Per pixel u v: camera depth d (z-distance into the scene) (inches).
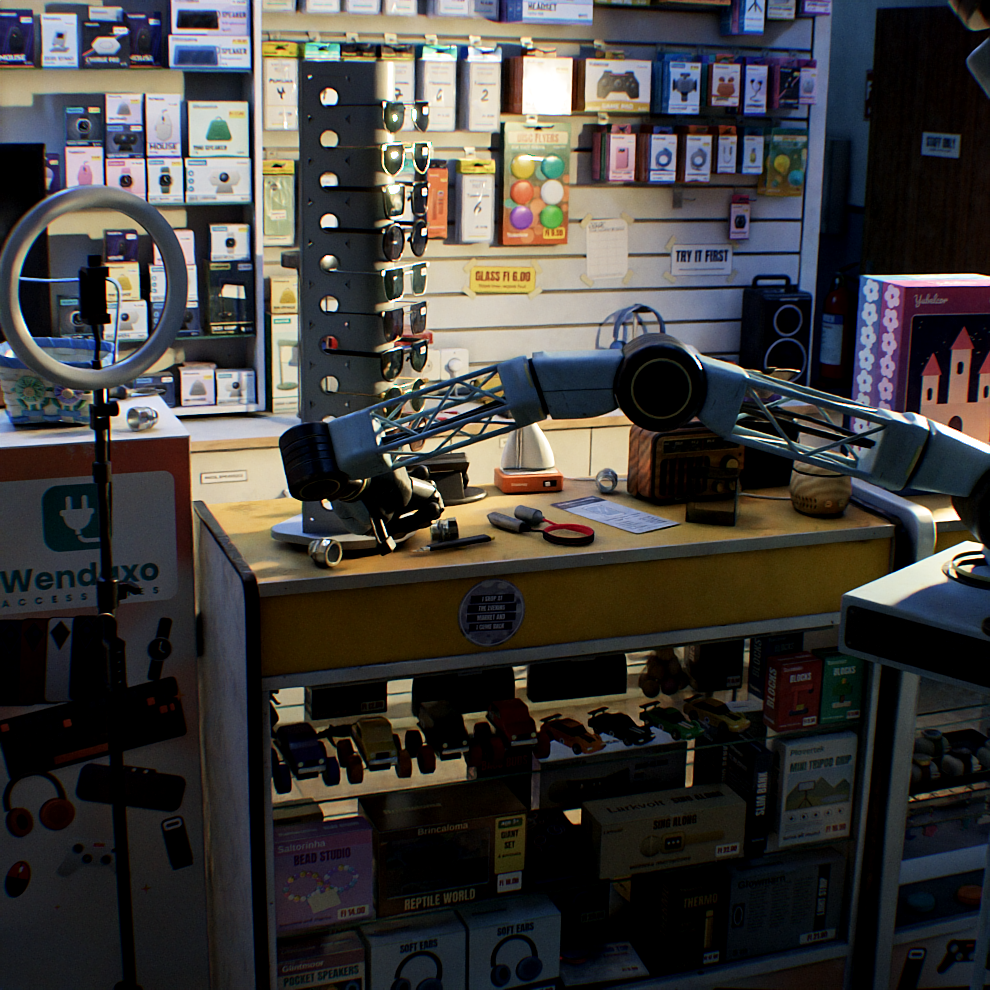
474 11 166.57
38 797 99.58
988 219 211.42
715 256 185.41
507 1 165.70
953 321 106.18
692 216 183.12
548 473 106.83
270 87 159.26
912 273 228.41
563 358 79.72
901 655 78.21
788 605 99.94
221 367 167.96
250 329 162.04
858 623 79.57
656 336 81.08
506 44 169.98
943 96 218.00
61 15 147.87
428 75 164.51
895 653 78.42
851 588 101.41
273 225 162.94
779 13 175.37
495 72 166.97
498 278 176.32
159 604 99.39
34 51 147.77
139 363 83.97
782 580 99.30
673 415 79.47
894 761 105.63
